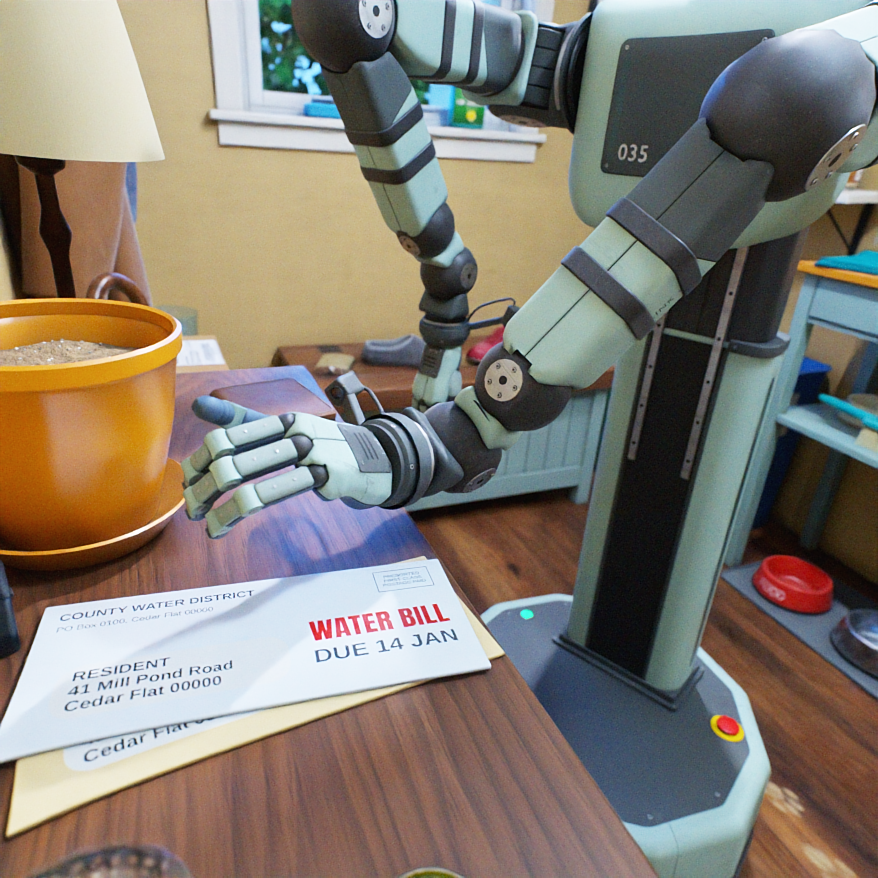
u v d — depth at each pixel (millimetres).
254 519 516
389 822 302
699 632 1100
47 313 499
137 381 417
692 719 1092
